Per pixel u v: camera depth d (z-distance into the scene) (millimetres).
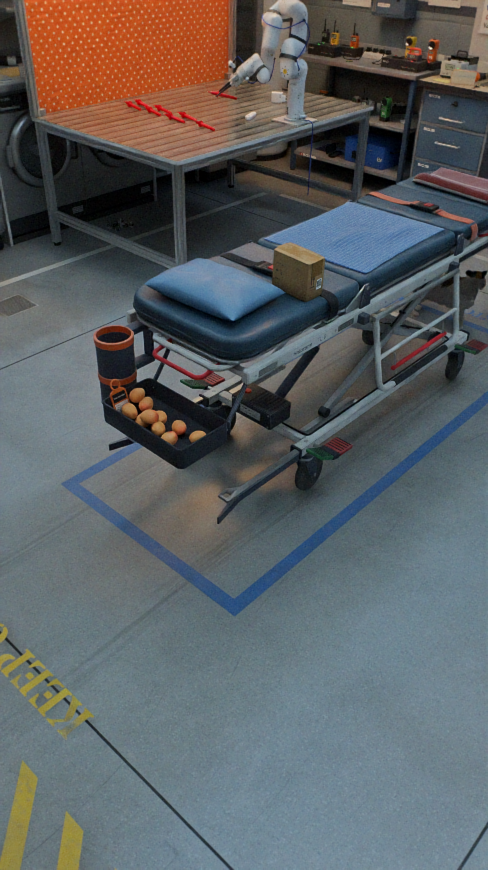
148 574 2394
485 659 2152
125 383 2307
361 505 2686
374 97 5739
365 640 2198
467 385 3368
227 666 2114
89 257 4463
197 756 1891
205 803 1794
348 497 2722
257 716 1987
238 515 2630
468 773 1869
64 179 4660
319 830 1747
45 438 2977
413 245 2631
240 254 2539
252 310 2142
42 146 4224
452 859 1701
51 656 2130
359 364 2769
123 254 4510
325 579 2392
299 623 2245
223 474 2815
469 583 2390
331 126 4311
